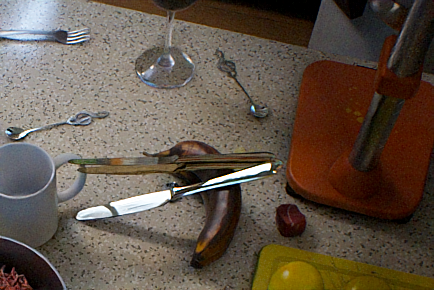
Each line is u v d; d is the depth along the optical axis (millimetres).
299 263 910
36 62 1148
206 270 964
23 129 1079
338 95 1074
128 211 979
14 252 916
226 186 949
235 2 2555
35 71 1139
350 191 980
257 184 1029
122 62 1145
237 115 1090
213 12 2533
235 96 1108
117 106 1102
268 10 2533
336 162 991
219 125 1082
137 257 975
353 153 959
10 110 1102
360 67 1099
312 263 952
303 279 897
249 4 2549
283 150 1058
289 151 1032
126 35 1173
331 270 947
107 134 1077
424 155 1019
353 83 1084
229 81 1123
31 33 1165
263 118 1087
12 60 1151
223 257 973
